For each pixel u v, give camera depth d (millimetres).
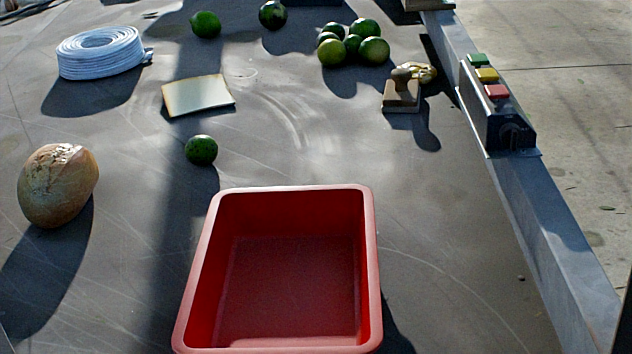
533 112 2550
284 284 721
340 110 1082
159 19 1574
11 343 674
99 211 877
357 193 767
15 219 875
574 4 3625
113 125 1097
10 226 862
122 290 736
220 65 1289
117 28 1359
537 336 632
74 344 668
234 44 1384
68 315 706
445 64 1170
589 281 591
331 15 1500
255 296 707
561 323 614
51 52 1438
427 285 708
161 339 667
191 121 1088
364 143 982
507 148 794
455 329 650
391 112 1060
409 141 978
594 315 555
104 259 787
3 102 1221
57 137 1076
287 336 654
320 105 1103
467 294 691
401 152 952
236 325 672
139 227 839
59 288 746
